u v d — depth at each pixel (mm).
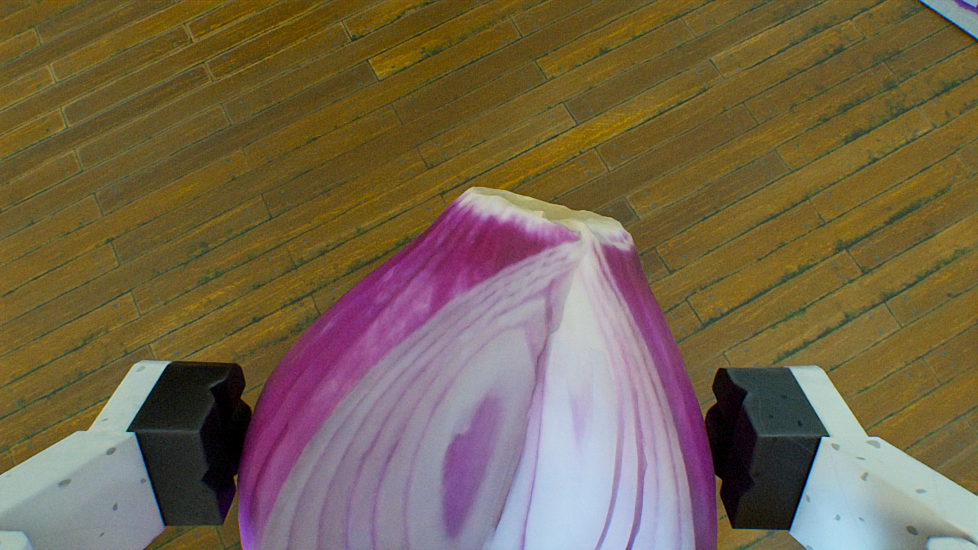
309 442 82
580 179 285
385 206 286
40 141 302
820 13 303
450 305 86
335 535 92
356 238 282
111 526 89
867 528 86
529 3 311
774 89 293
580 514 95
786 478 93
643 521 90
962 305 263
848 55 296
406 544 98
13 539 72
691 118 291
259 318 274
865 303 265
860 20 301
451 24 309
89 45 316
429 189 287
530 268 90
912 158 281
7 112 308
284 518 85
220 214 288
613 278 91
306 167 292
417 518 97
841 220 275
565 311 95
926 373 256
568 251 92
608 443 91
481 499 103
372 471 90
